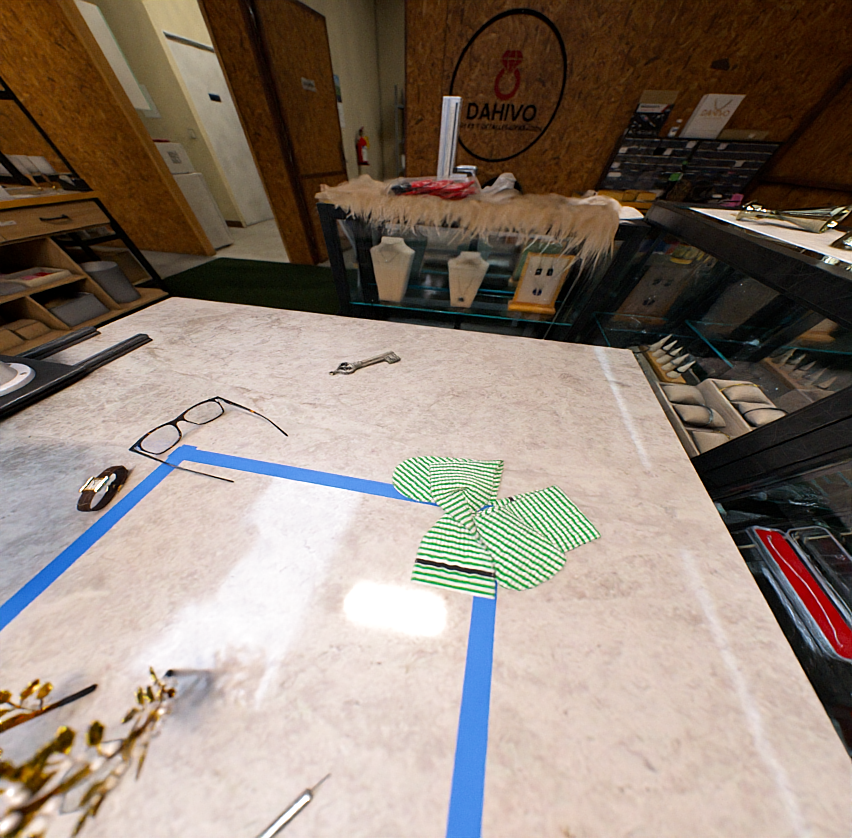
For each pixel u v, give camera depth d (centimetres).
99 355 55.6
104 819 19.2
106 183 293.7
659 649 26.9
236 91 219.8
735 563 32.8
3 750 21.2
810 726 23.5
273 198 280.0
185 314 72.8
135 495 36.3
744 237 51.8
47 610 27.4
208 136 369.7
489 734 22.6
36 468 38.6
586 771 21.4
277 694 23.8
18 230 149.8
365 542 33.1
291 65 227.1
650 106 186.7
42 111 250.6
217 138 385.8
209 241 339.2
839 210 53.0
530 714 23.5
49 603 27.8
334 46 283.1
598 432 47.4
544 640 27.0
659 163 206.4
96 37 219.7
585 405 52.3
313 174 284.1
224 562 31.0
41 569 29.9
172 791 20.1
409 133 224.0
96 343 61.5
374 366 59.0
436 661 25.7
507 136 216.5
